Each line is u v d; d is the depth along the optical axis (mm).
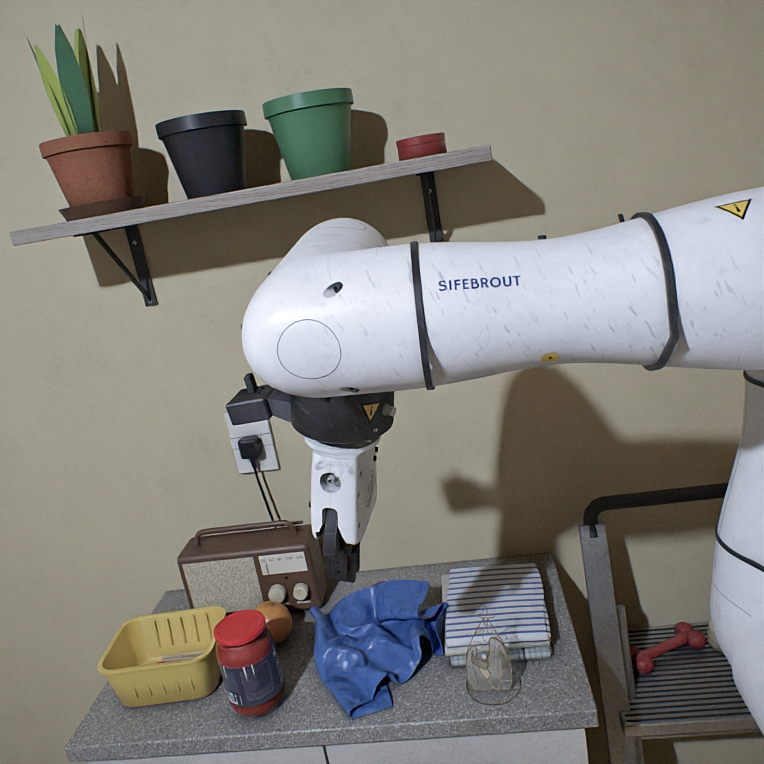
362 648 1084
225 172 1002
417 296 451
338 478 670
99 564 1387
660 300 434
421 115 1085
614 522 1257
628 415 1196
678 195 1084
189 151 983
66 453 1321
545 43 1039
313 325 460
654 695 1148
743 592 703
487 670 991
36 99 1133
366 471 686
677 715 1101
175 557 1366
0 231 1204
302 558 1193
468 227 1129
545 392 1198
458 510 1279
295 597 1200
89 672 1470
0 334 1261
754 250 419
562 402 1200
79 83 999
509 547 1291
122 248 1193
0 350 1271
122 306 1224
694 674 1176
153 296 1208
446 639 1034
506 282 451
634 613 1308
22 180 1175
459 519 1284
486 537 1290
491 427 1226
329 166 984
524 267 454
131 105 1122
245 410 681
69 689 1488
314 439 646
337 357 465
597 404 1195
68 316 1239
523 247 468
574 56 1041
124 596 1404
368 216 1138
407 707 970
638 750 1145
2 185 1180
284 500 1307
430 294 452
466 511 1278
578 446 1221
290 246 1165
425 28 1049
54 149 992
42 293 1231
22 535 1384
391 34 1055
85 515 1357
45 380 1280
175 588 1387
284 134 974
